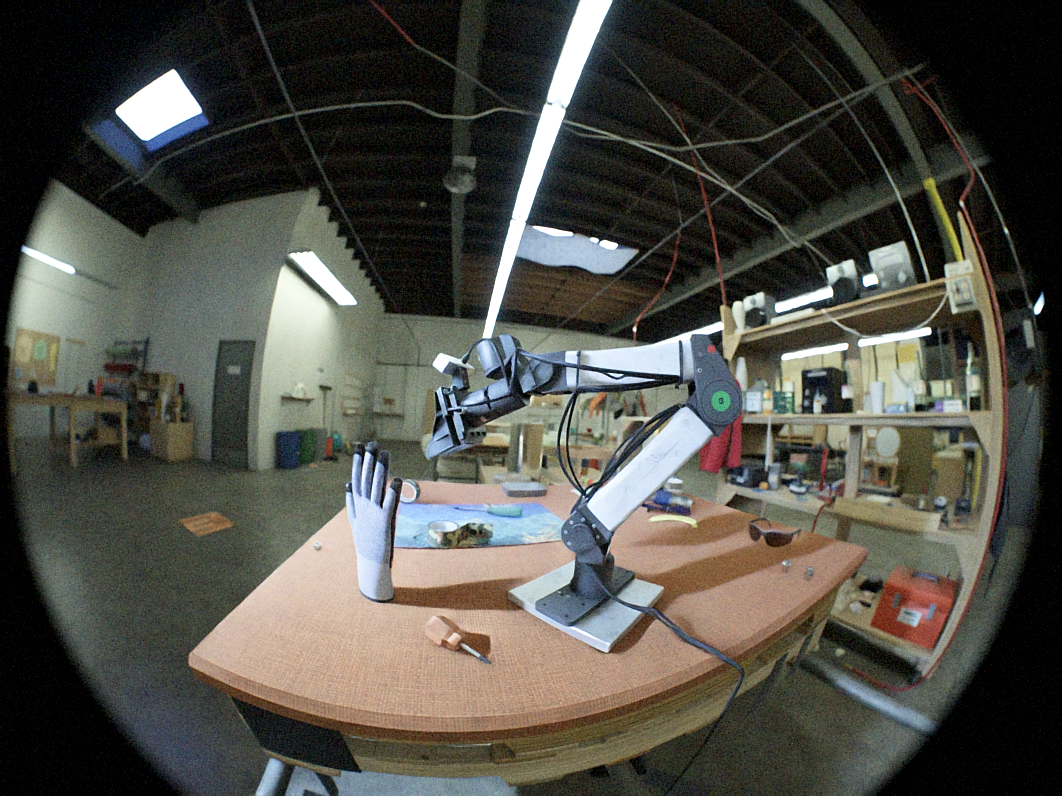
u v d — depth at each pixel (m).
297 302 4.414
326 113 2.431
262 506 2.359
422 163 3.889
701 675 0.237
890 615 0.476
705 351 0.353
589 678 0.252
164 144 1.234
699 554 0.573
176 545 1.094
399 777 0.411
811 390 1.321
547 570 0.537
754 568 0.462
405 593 0.404
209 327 3.329
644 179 4.006
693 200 4.232
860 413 0.969
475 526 0.675
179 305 3.111
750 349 1.990
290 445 4.074
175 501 1.646
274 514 2.270
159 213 2.634
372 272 7.836
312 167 3.442
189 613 0.668
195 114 1.346
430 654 0.277
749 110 1.893
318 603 0.317
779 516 2.970
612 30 1.508
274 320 3.769
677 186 3.700
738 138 2.574
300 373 4.890
